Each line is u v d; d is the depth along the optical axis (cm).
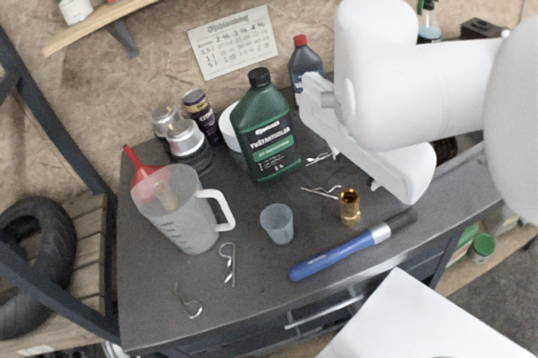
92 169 90.2
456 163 60.8
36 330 63.2
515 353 39.3
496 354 40.4
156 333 51.8
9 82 56.1
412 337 47.7
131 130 88.5
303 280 53.9
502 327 104.4
